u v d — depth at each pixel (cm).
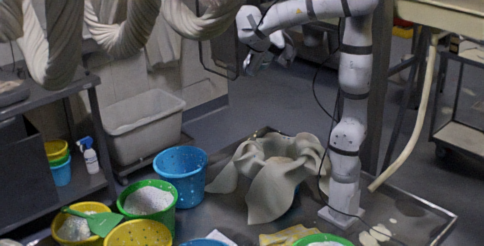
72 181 289.0
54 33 79.7
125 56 104.1
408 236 143.0
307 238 123.6
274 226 151.6
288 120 392.7
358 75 126.9
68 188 282.3
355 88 129.3
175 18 123.1
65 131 319.3
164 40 328.4
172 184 154.9
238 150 165.2
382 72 158.4
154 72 355.5
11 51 274.1
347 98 133.2
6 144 234.5
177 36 341.9
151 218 134.8
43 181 257.1
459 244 252.2
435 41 153.2
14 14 53.2
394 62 501.5
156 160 160.9
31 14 103.2
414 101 398.9
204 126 388.9
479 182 302.9
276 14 124.0
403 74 406.3
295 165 152.9
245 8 127.4
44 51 100.5
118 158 310.9
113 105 328.9
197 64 381.7
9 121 228.6
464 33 138.8
